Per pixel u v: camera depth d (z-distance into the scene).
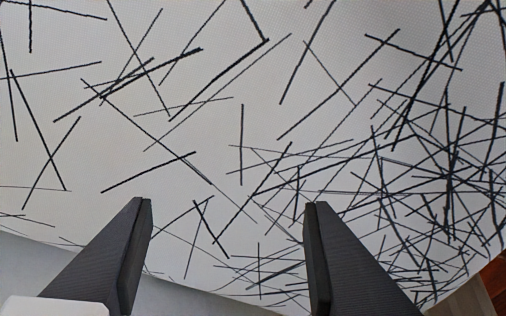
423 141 0.277
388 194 0.304
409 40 0.243
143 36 0.270
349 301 0.082
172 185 0.335
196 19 0.258
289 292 0.379
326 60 0.258
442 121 0.267
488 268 0.624
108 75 0.290
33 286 0.457
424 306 0.358
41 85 0.304
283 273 0.369
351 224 0.326
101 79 0.292
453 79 0.251
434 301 0.353
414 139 0.277
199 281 0.388
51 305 0.088
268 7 0.247
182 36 0.265
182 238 0.366
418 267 0.337
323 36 0.250
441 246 0.322
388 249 0.333
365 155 0.290
